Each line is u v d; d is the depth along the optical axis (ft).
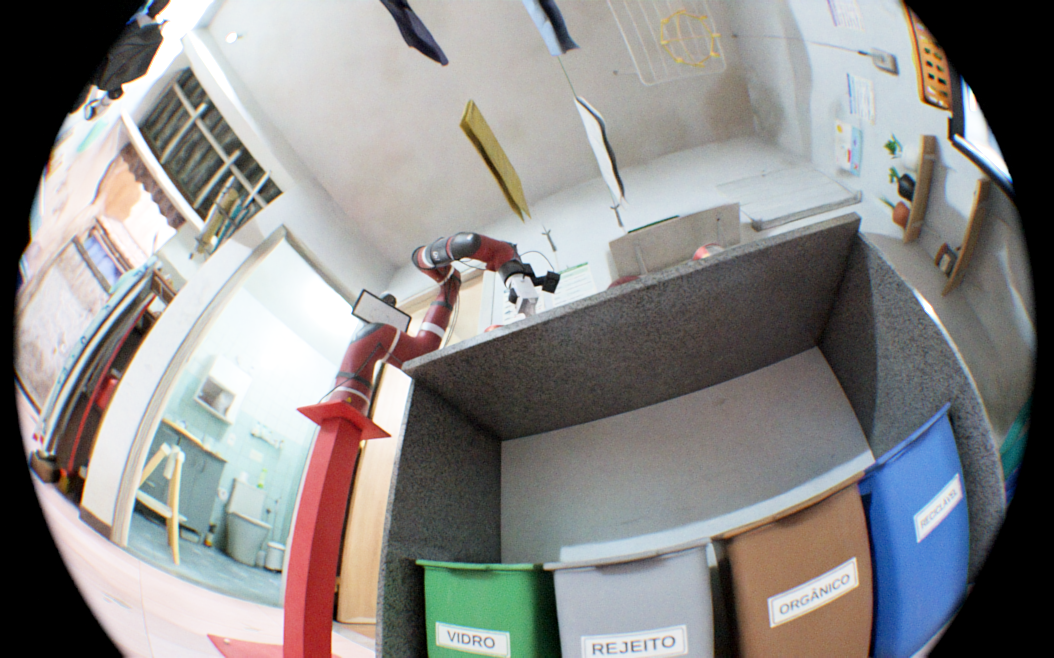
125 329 2.294
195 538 3.685
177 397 5.293
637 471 2.634
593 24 3.979
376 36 3.846
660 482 2.468
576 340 2.182
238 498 5.923
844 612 0.467
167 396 2.392
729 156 5.178
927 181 1.122
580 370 2.459
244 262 4.114
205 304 3.246
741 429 2.376
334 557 1.950
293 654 1.079
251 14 2.101
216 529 4.980
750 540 1.006
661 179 5.612
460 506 2.409
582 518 2.574
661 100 5.221
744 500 1.992
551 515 2.717
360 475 4.850
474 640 1.198
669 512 2.260
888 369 1.253
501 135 6.035
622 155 6.379
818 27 1.367
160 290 2.486
